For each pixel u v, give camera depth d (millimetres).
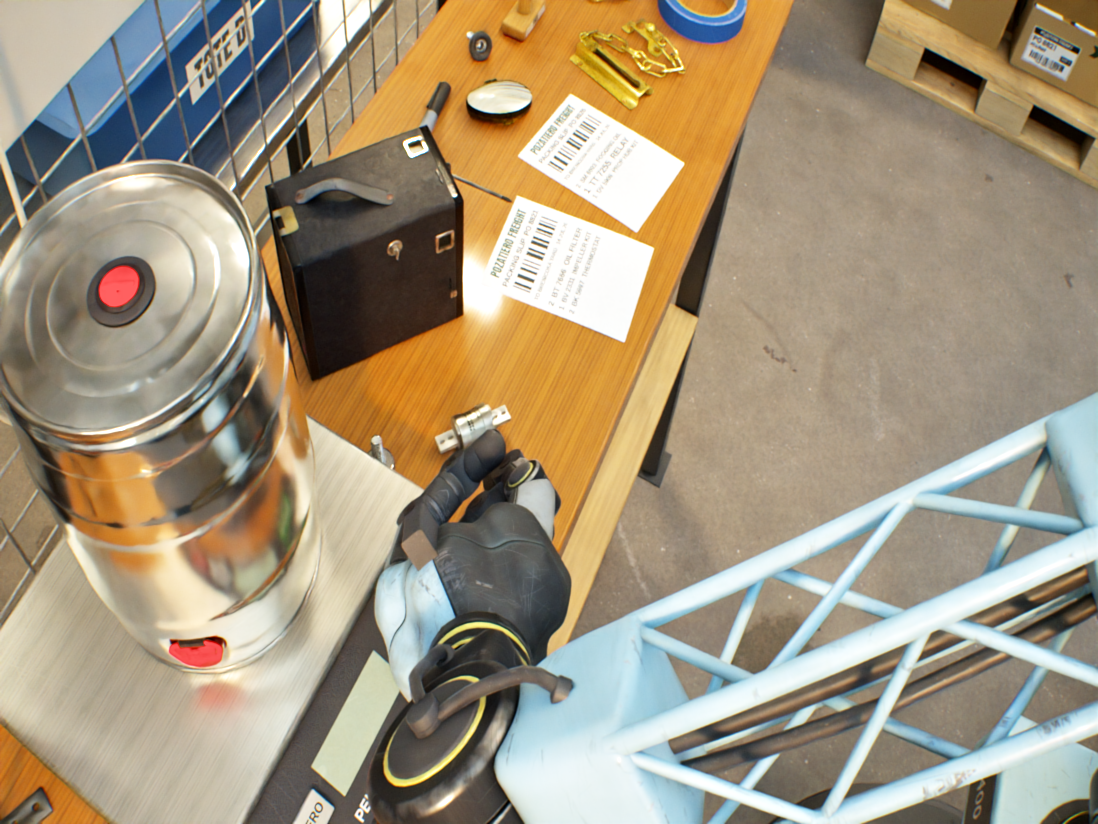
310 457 624
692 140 1017
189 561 532
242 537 549
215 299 492
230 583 568
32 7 557
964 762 317
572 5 1111
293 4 1083
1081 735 299
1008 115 2412
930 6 2431
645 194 972
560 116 1018
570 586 559
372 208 768
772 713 363
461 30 1075
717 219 1388
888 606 369
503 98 992
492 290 902
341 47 1110
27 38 562
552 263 921
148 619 575
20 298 485
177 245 507
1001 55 2403
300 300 762
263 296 505
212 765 623
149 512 492
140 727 630
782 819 1363
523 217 946
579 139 1003
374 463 739
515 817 383
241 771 623
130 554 515
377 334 840
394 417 831
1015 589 282
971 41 2417
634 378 873
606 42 1077
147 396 463
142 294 488
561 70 1054
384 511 721
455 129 998
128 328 480
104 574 541
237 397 491
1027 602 319
